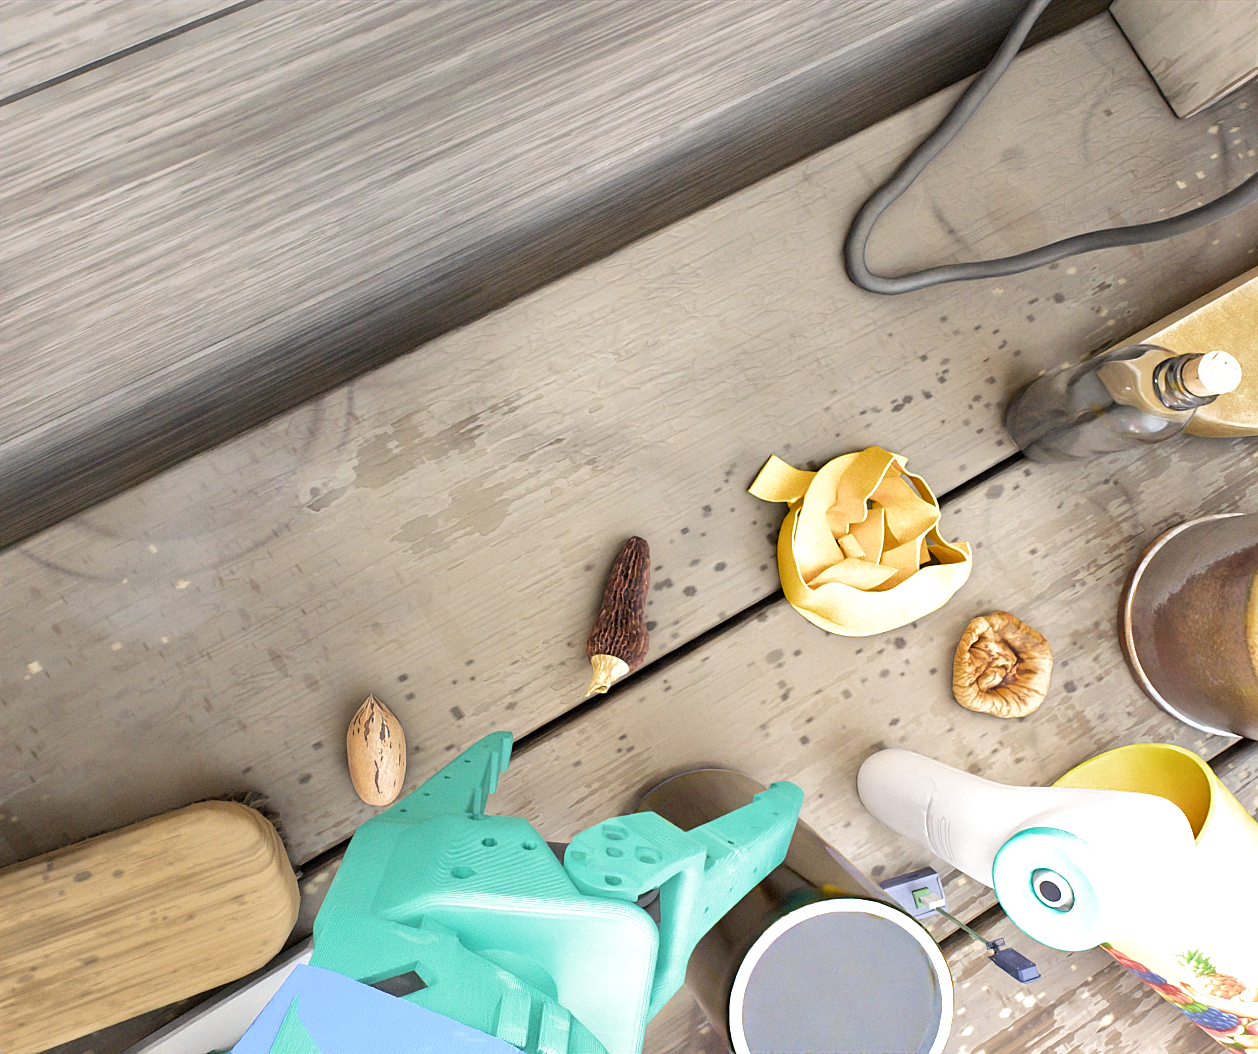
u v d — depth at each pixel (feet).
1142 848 0.838
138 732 1.166
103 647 1.167
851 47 1.352
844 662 1.307
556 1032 0.543
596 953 0.621
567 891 0.625
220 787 1.175
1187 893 0.851
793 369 1.327
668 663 1.280
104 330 0.984
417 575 1.229
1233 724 1.242
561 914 0.612
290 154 0.843
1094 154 1.422
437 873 0.631
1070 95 1.423
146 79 0.655
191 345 1.139
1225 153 1.456
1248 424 1.331
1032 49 1.422
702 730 1.271
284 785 1.186
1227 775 1.381
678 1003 1.240
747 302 1.323
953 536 1.344
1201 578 1.229
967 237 1.381
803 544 1.265
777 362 1.324
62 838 1.144
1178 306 1.425
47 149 0.671
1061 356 1.390
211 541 1.194
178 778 1.169
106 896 1.006
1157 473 1.400
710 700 1.275
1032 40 1.856
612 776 1.248
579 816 1.238
